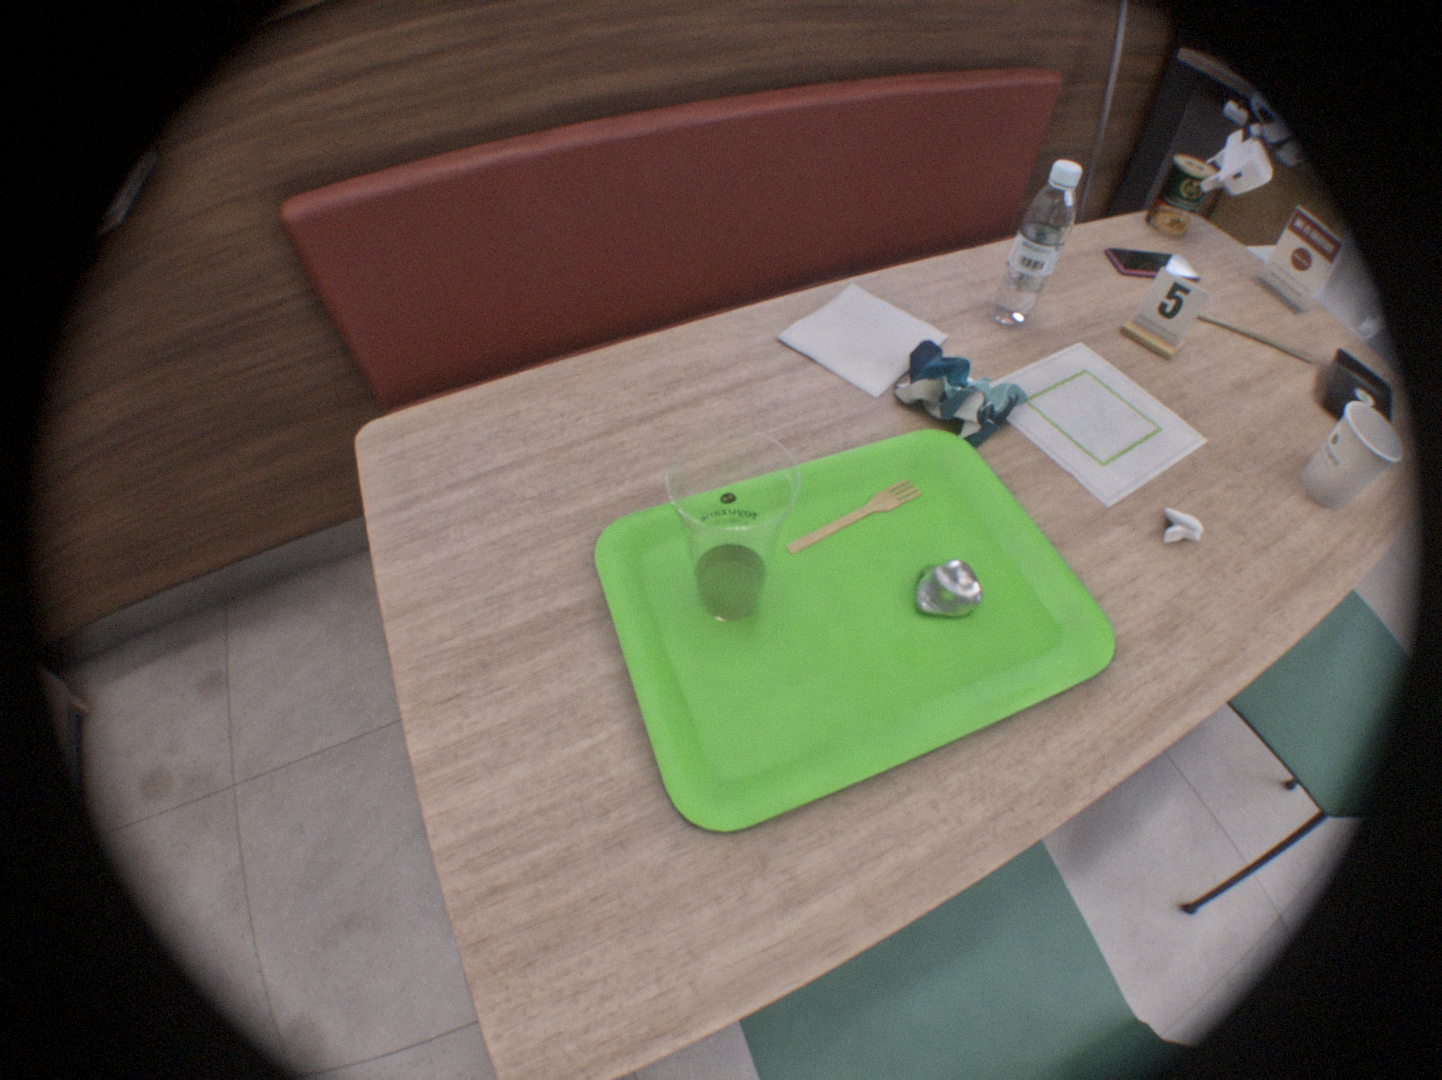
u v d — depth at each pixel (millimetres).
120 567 1169
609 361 755
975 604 530
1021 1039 576
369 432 686
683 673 515
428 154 903
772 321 803
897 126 1145
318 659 1303
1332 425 711
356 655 1311
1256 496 636
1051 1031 576
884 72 1120
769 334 787
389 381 1098
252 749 1180
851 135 1121
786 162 1112
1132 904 1020
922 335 779
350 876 1049
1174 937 979
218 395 1025
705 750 478
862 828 448
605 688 511
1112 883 1044
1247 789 1129
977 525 605
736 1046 913
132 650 1299
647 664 501
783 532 600
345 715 1231
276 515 1286
